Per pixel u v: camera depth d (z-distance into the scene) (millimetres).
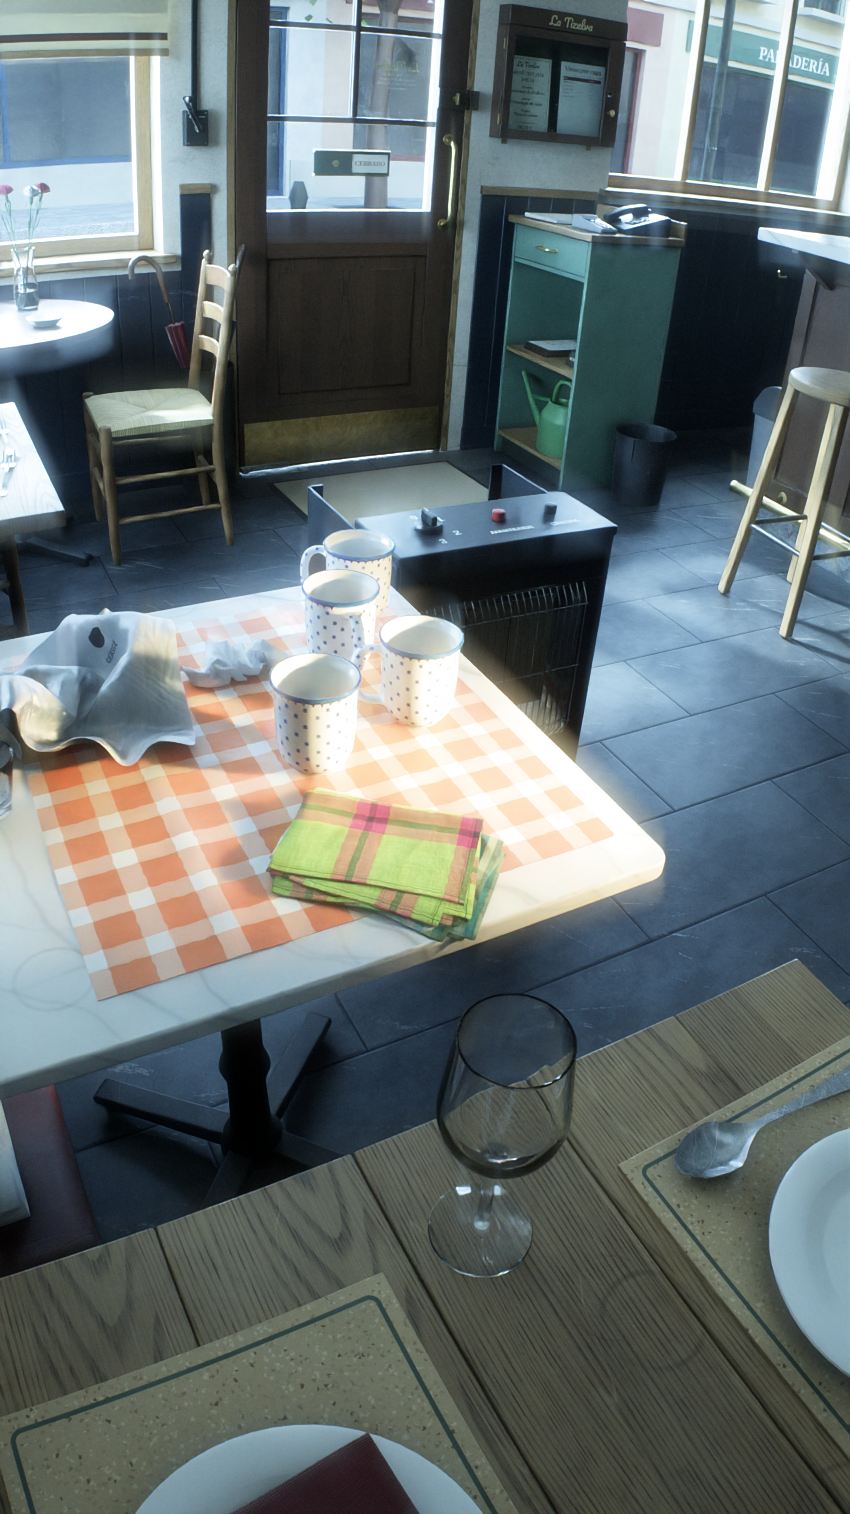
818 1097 693
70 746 1001
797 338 3248
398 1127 1502
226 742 1026
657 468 3686
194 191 3078
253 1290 562
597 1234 609
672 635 2910
